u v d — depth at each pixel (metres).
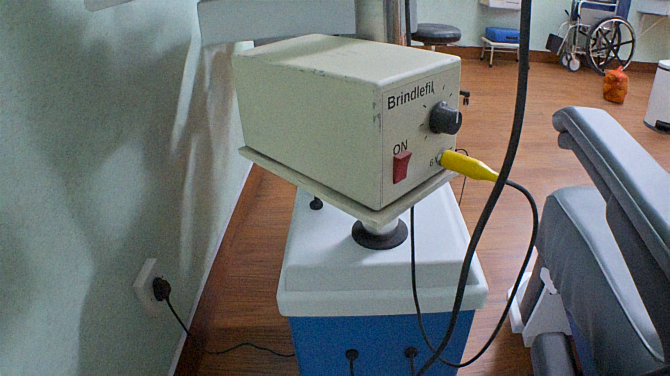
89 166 0.586
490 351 0.947
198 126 1.090
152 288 0.742
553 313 0.787
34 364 0.410
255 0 0.402
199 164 1.097
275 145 0.291
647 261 0.237
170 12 0.871
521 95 0.135
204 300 1.046
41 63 0.448
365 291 0.403
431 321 0.425
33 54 0.429
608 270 0.427
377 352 0.457
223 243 1.238
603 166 0.310
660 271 0.223
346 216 0.454
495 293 1.119
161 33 0.834
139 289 0.707
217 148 1.253
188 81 1.012
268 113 0.280
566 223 0.543
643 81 3.059
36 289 0.437
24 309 0.408
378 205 0.234
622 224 0.279
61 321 0.481
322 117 0.237
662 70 1.936
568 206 0.569
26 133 0.429
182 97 0.976
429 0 3.236
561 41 3.073
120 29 0.656
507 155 0.149
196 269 1.043
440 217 0.440
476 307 0.403
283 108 0.264
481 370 0.902
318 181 0.269
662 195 0.246
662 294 0.215
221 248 1.217
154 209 0.822
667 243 0.211
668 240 0.211
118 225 0.674
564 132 0.428
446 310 0.406
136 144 0.748
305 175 0.284
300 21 0.415
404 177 0.238
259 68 0.266
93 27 0.566
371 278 0.394
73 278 0.526
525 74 0.131
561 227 0.549
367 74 0.210
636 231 0.258
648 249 0.241
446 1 3.228
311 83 0.232
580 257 0.480
